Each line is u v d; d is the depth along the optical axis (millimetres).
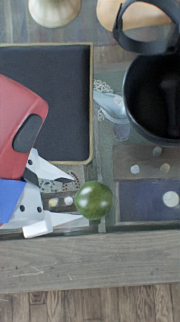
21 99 267
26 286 531
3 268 536
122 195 1072
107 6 528
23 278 532
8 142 259
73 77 563
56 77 564
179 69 541
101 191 475
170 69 544
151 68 536
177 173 780
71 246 536
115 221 1069
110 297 1409
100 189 476
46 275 531
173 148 805
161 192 1067
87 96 560
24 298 1425
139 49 488
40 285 530
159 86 537
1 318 1418
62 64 567
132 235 534
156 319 1389
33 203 344
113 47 1562
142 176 783
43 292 1425
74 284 528
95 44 1563
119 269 528
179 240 529
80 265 531
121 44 482
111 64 1150
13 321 1414
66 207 797
